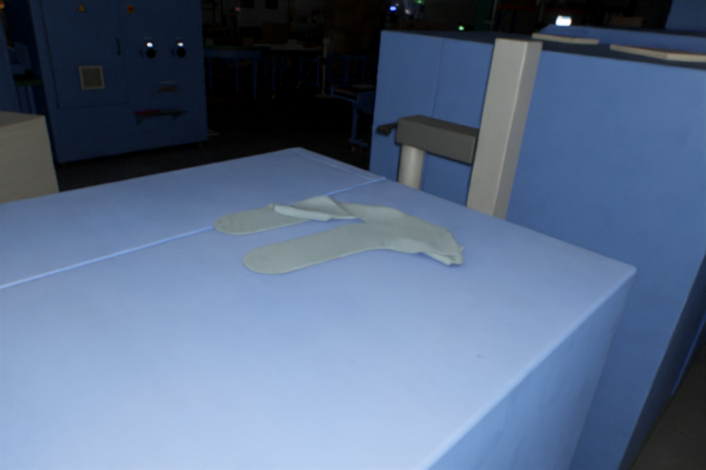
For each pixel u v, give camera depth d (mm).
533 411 652
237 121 7750
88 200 928
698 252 1490
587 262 833
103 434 454
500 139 1236
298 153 1290
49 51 4876
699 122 1407
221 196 989
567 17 7278
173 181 1047
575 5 14347
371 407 506
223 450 447
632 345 1694
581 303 714
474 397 528
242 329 607
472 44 1811
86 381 512
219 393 509
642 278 1617
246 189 1033
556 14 15798
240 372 539
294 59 15415
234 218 891
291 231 866
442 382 546
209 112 8177
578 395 832
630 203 1584
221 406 494
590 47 1951
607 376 1783
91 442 445
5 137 2525
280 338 597
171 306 641
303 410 496
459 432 486
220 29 12639
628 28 2685
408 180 1481
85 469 421
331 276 736
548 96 1674
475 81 1840
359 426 482
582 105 1608
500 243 878
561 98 1647
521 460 698
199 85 6110
